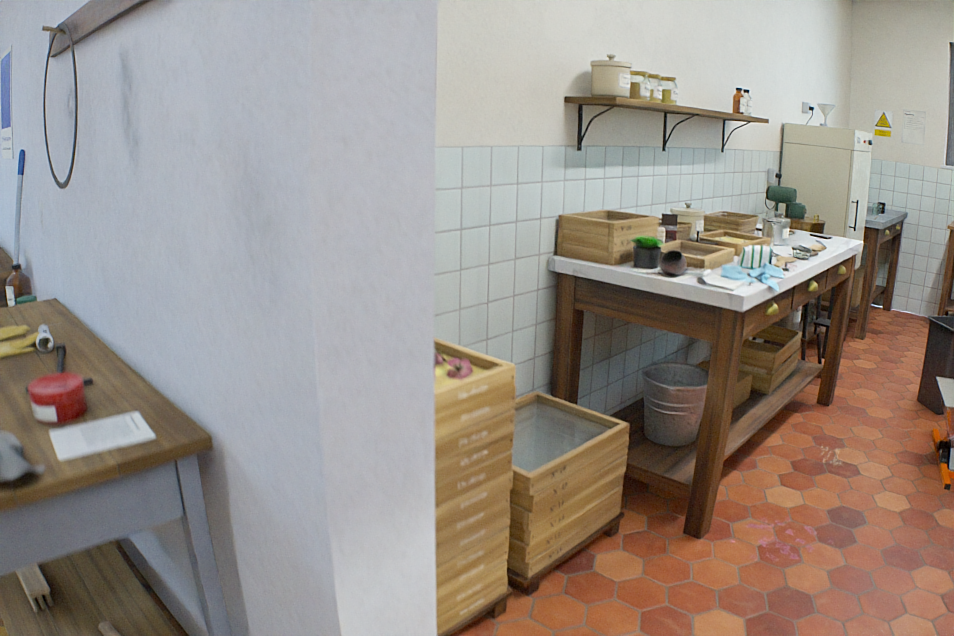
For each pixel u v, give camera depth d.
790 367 3.236
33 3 1.907
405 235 0.909
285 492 0.983
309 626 1.040
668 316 2.186
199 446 1.085
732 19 3.254
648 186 2.890
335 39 0.765
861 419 3.145
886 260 5.288
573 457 1.975
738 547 2.159
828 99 4.724
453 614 1.708
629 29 2.578
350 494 0.926
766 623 1.760
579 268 2.364
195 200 1.030
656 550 2.171
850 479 2.563
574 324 2.476
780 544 2.156
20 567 0.891
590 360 2.814
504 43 2.091
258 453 1.024
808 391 3.535
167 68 1.049
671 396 2.441
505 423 1.691
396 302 0.921
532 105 2.246
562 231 2.439
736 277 2.162
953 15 4.398
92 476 0.946
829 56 4.628
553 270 2.446
